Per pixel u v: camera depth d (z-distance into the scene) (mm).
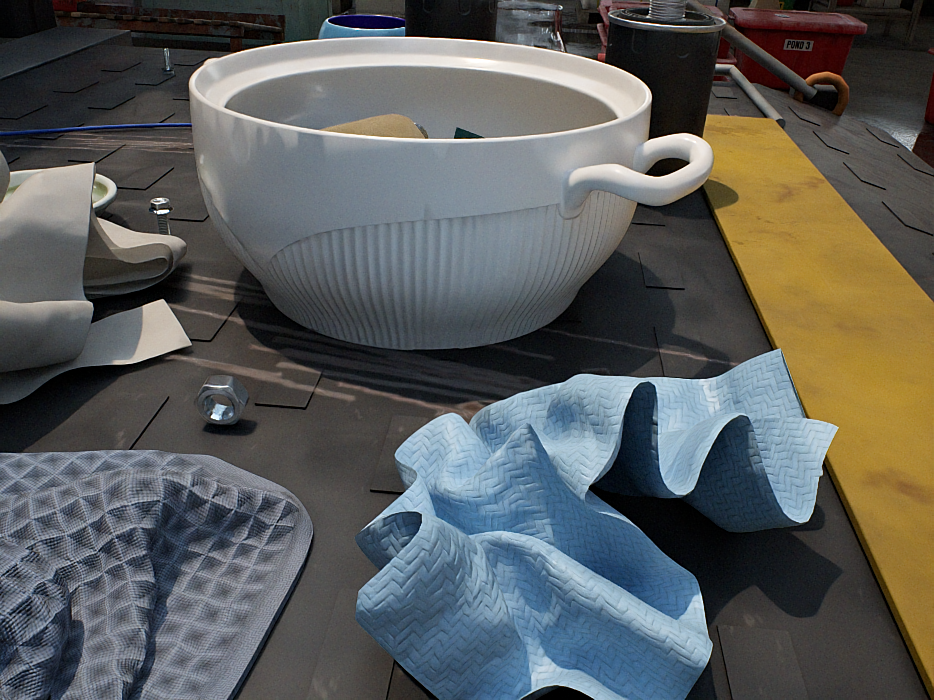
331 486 316
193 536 271
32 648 216
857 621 268
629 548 252
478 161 336
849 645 260
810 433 271
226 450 333
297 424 350
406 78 527
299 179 345
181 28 2691
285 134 339
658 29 539
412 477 271
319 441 340
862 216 598
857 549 297
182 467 310
